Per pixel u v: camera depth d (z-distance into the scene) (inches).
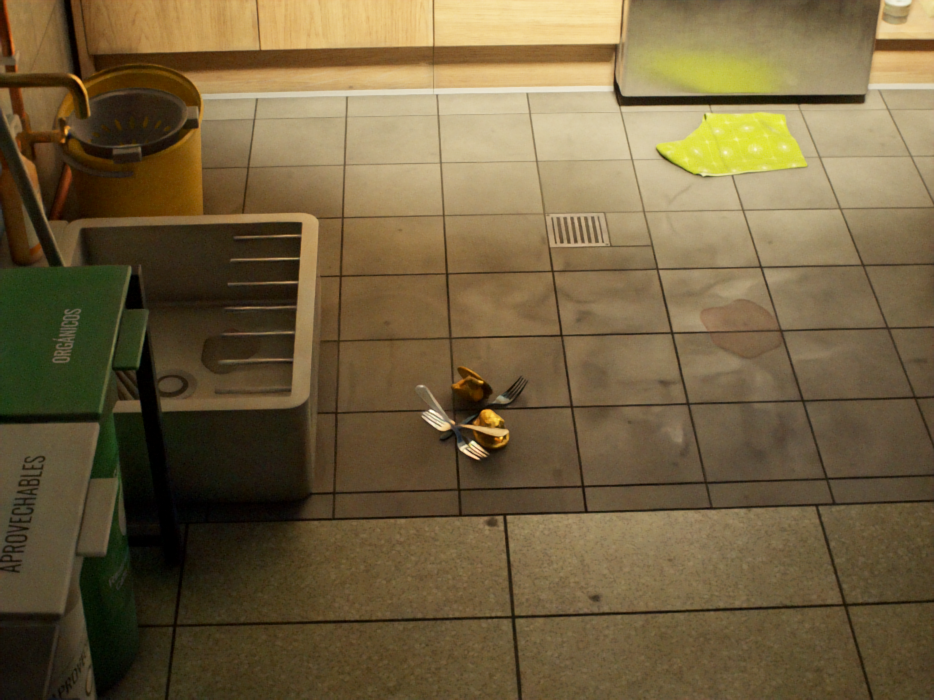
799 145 138.26
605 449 107.88
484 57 142.72
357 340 116.97
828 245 126.56
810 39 138.30
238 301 118.25
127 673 92.55
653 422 110.02
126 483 102.06
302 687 91.93
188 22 136.49
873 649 94.23
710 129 138.20
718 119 139.40
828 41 138.48
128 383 102.27
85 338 79.92
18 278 83.85
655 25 136.93
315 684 92.11
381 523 102.34
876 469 106.41
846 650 94.18
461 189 132.43
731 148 136.76
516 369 114.38
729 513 103.16
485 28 138.17
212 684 92.02
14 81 95.61
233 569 99.11
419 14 137.09
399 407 111.11
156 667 92.94
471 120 141.05
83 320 81.06
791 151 137.07
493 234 127.41
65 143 114.33
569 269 123.79
